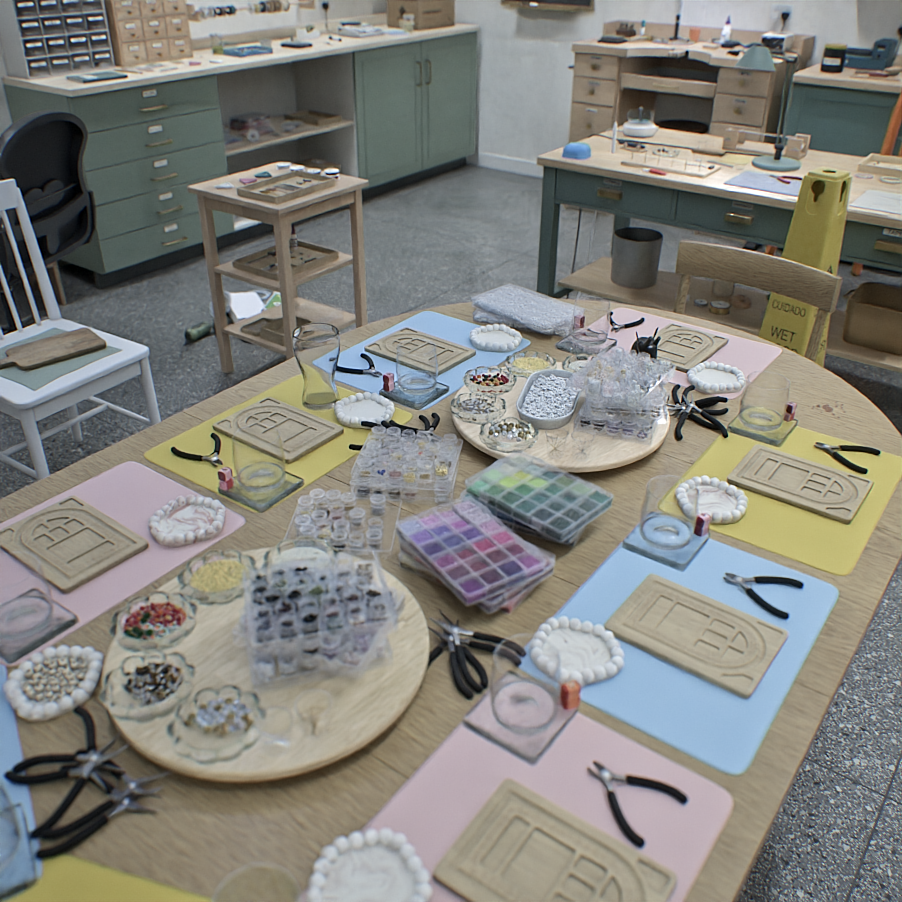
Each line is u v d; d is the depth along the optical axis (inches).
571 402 63.75
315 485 58.14
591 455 58.86
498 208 213.51
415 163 225.59
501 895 33.75
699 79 200.97
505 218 206.74
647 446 59.89
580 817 37.07
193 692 40.96
